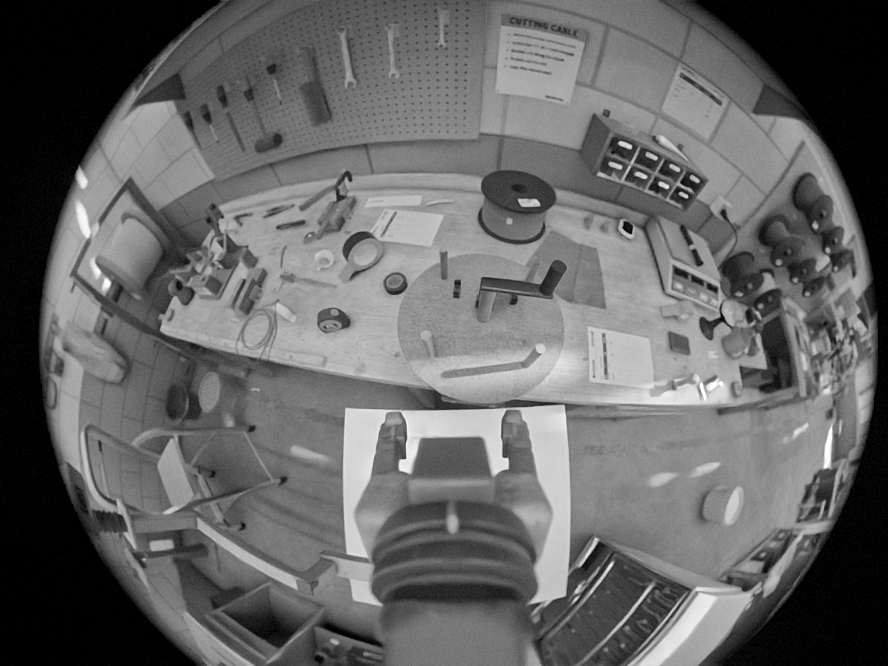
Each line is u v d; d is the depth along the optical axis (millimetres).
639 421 1345
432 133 592
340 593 909
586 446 1301
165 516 130
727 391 519
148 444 799
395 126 568
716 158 374
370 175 755
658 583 445
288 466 1221
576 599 733
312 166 705
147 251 563
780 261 412
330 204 706
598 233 733
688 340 572
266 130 497
